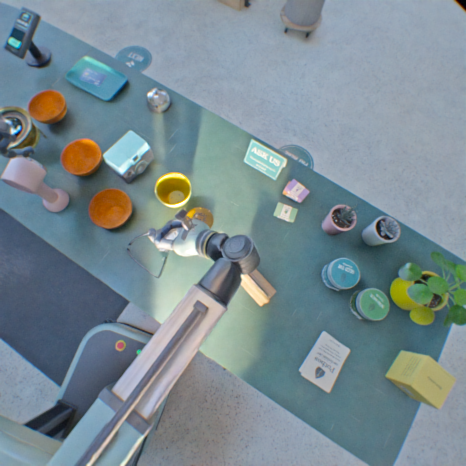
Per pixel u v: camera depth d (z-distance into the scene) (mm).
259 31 2223
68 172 844
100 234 795
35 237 1692
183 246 567
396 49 2232
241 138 897
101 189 832
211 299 453
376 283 785
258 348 728
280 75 2104
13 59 957
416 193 1873
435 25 2345
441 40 2293
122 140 779
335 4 2350
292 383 707
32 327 1551
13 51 869
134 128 894
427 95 2112
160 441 1429
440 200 1866
